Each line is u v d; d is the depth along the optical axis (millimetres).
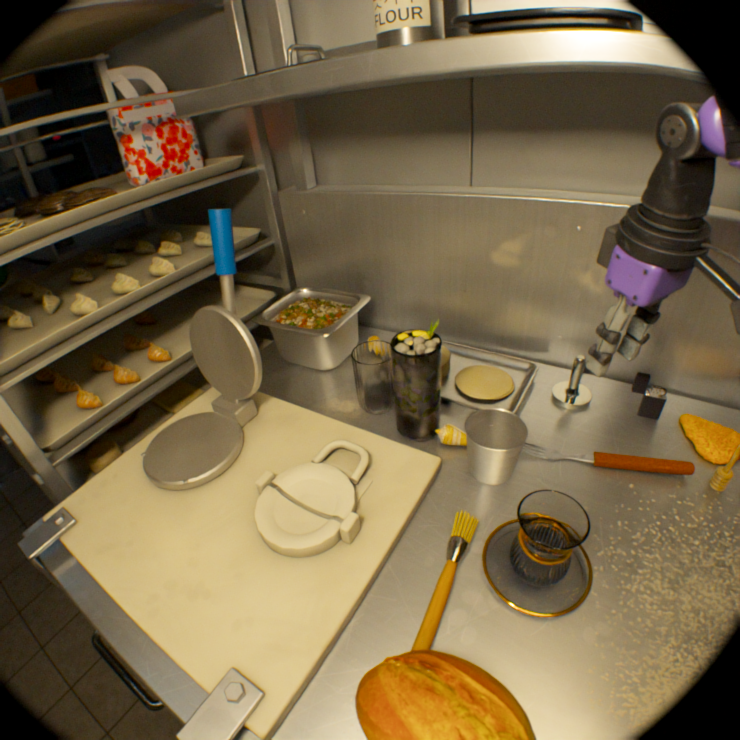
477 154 615
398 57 359
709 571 356
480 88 558
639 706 276
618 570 380
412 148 667
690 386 560
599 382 618
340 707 320
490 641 348
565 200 530
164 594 402
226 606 386
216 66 777
